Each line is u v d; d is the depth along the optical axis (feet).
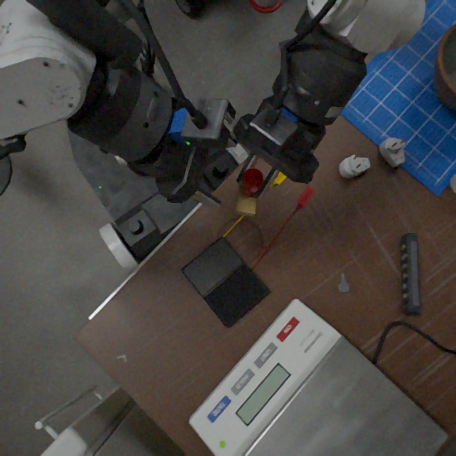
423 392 2.586
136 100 1.268
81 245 5.129
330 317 2.656
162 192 1.575
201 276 2.670
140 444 2.719
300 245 2.737
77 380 4.835
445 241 2.769
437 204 2.815
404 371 2.606
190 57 5.644
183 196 1.564
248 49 5.690
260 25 5.764
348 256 2.732
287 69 1.398
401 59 3.002
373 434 2.218
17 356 4.867
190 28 5.726
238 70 5.627
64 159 5.328
